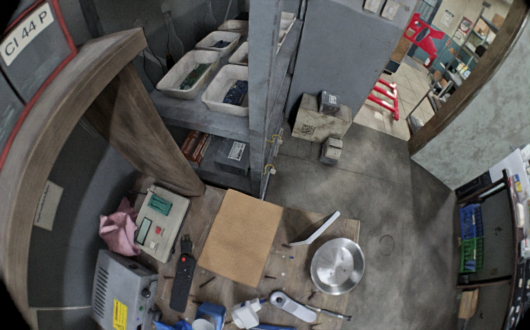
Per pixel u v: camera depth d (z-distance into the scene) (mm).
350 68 1081
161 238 339
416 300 908
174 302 282
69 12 98
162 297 293
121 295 212
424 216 1313
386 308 907
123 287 223
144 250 318
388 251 1154
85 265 251
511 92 425
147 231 339
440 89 2343
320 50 1031
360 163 1531
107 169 360
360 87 1188
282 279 356
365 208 1328
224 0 655
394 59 2148
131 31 97
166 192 394
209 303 299
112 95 144
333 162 1468
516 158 703
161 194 390
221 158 741
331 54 1034
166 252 326
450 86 2188
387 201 1370
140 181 430
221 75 461
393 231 1239
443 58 2605
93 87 79
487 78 583
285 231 413
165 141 228
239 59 543
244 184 786
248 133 409
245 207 429
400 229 1248
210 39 588
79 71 71
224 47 566
